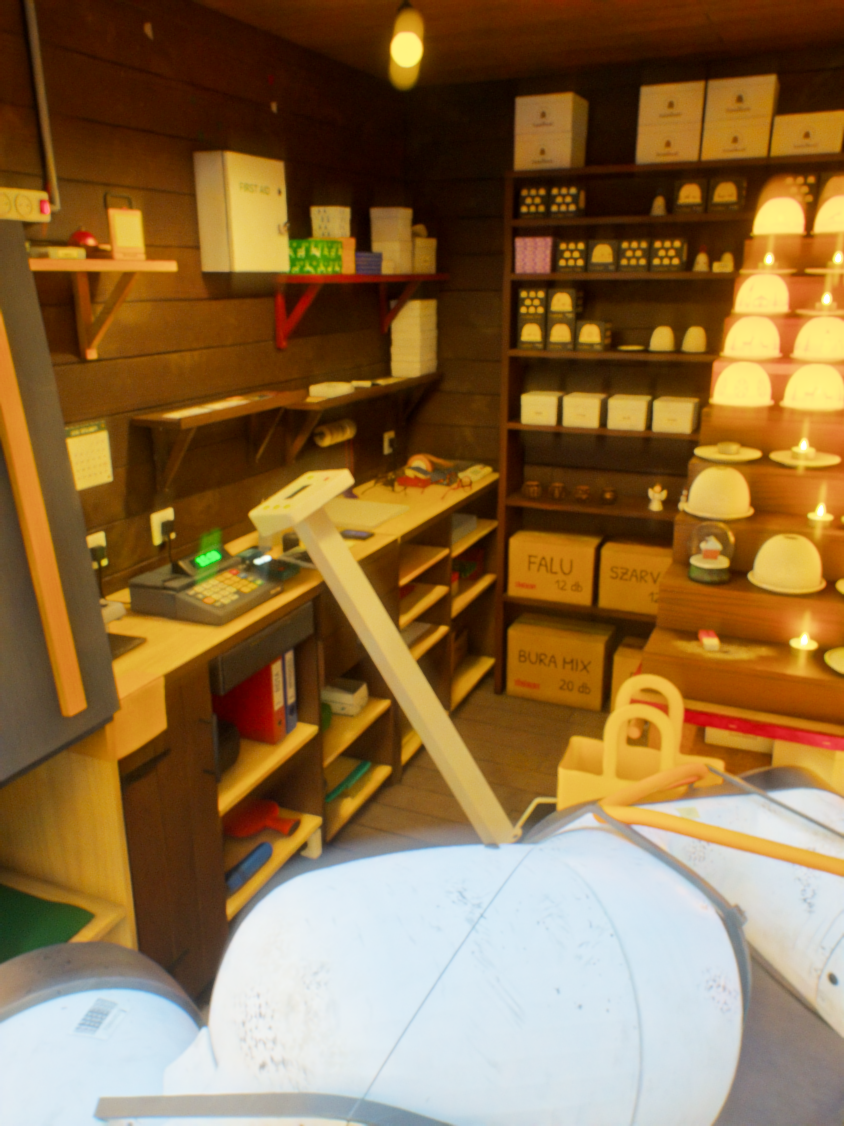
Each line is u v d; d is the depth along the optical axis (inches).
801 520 63.78
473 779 105.82
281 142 112.91
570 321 131.38
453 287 146.12
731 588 59.85
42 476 62.01
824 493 64.29
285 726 101.58
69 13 81.67
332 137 123.46
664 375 136.94
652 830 16.27
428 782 127.04
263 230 104.06
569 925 11.41
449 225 143.60
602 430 133.03
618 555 137.95
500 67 126.39
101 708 67.33
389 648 100.72
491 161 138.35
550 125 125.07
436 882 11.28
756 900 19.50
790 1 97.24
